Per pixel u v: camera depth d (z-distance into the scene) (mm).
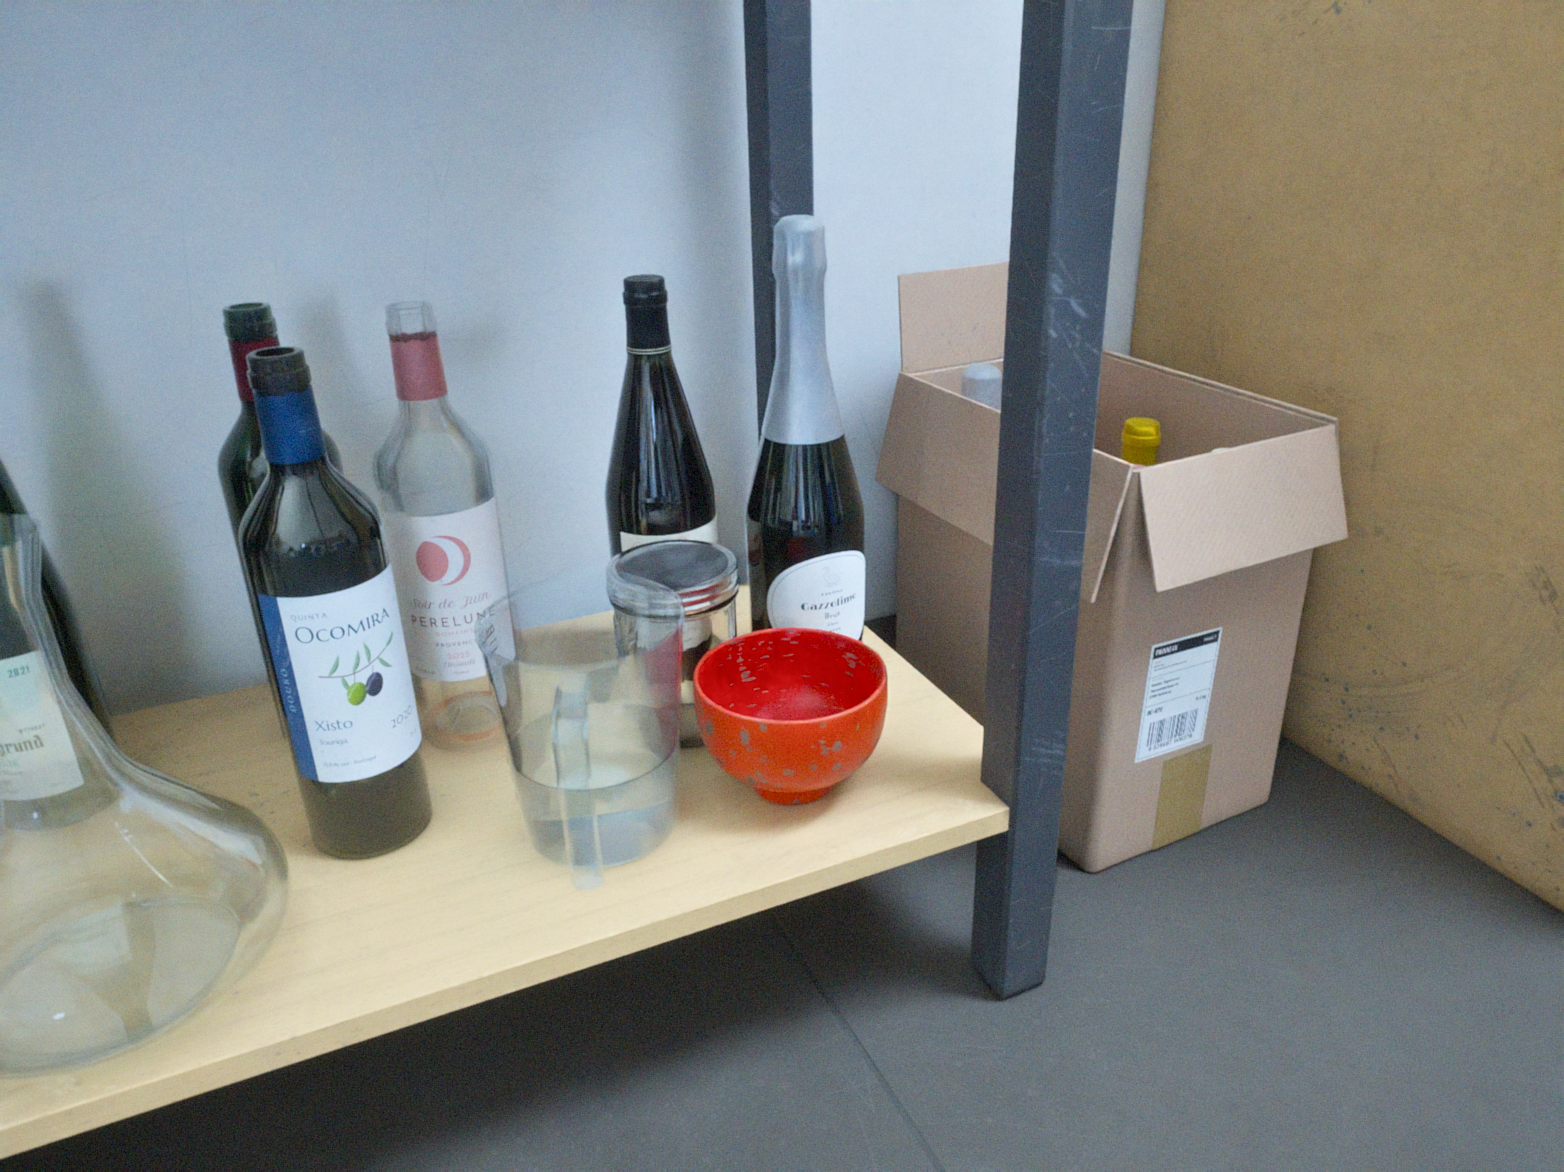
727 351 998
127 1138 712
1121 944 845
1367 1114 708
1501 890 888
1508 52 780
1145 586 820
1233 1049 755
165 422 836
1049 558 663
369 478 911
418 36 813
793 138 876
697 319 976
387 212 846
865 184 994
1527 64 770
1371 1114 708
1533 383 808
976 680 998
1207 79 1019
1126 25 556
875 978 820
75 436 816
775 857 692
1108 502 790
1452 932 849
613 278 933
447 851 704
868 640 940
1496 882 897
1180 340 1111
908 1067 748
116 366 810
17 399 793
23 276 768
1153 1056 752
